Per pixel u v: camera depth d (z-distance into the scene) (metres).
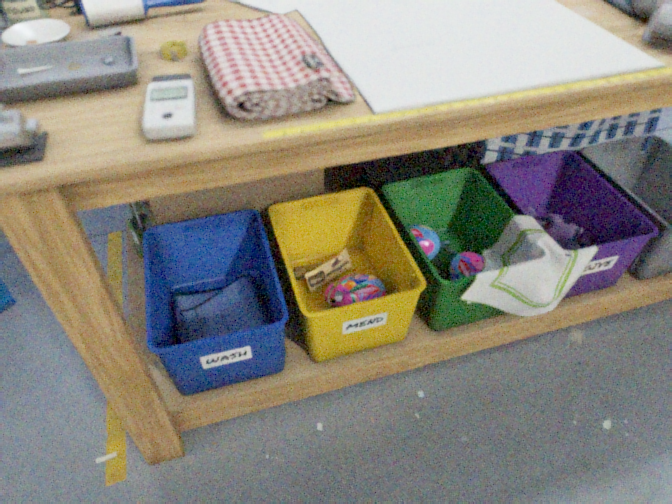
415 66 0.844
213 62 0.772
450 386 1.416
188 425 1.254
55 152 0.675
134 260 1.532
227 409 1.256
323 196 1.401
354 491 1.218
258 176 0.805
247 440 1.306
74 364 1.462
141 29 0.960
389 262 1.364
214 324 1.312
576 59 0.864
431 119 0.754
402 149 0.853
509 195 1.407
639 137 1.614
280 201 1.412
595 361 1.474
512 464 1.264
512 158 1.582
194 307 1.346
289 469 1.254
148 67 0.849
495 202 1.410
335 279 1.476
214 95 0.783
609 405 1.377
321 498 1.207
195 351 1.089
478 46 0.900
